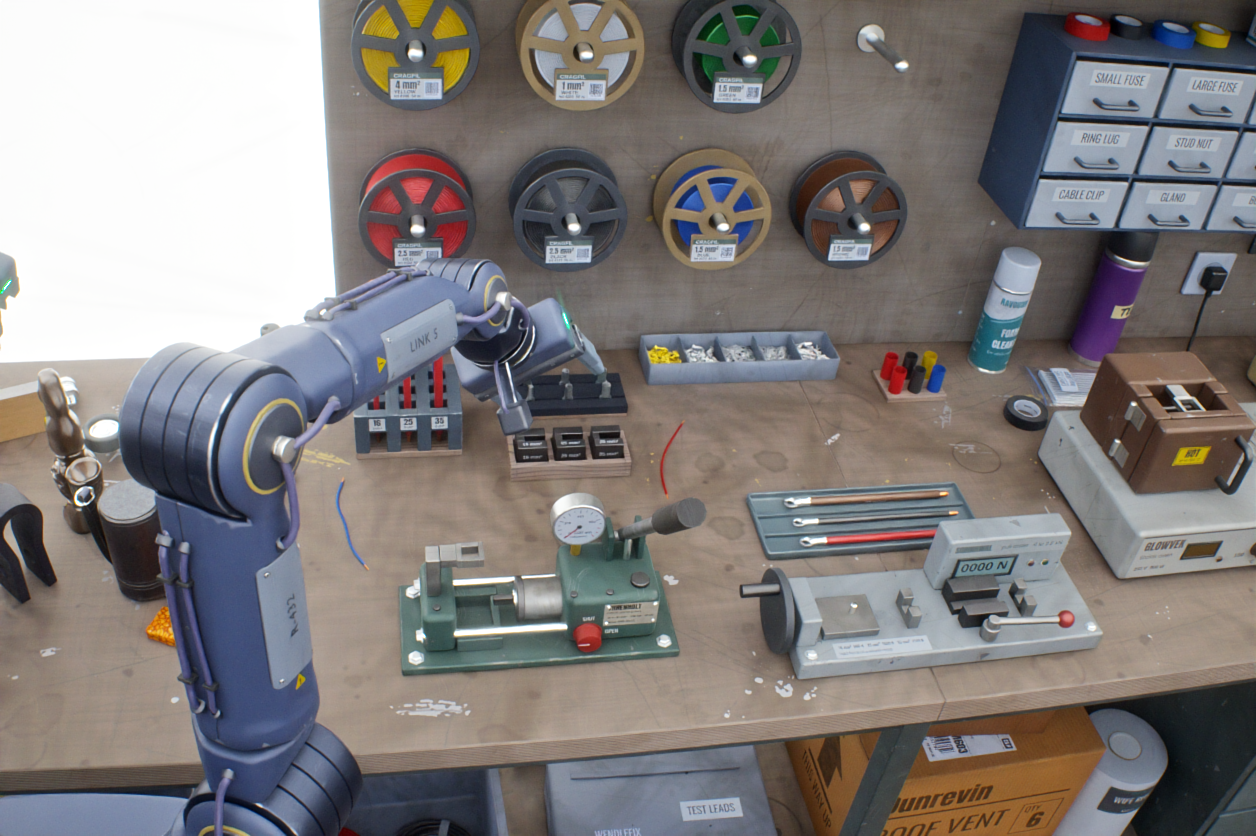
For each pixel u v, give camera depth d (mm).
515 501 1513
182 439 642
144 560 1276
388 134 1515
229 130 1869
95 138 1828
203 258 2003
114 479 1474
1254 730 1670
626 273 1716
